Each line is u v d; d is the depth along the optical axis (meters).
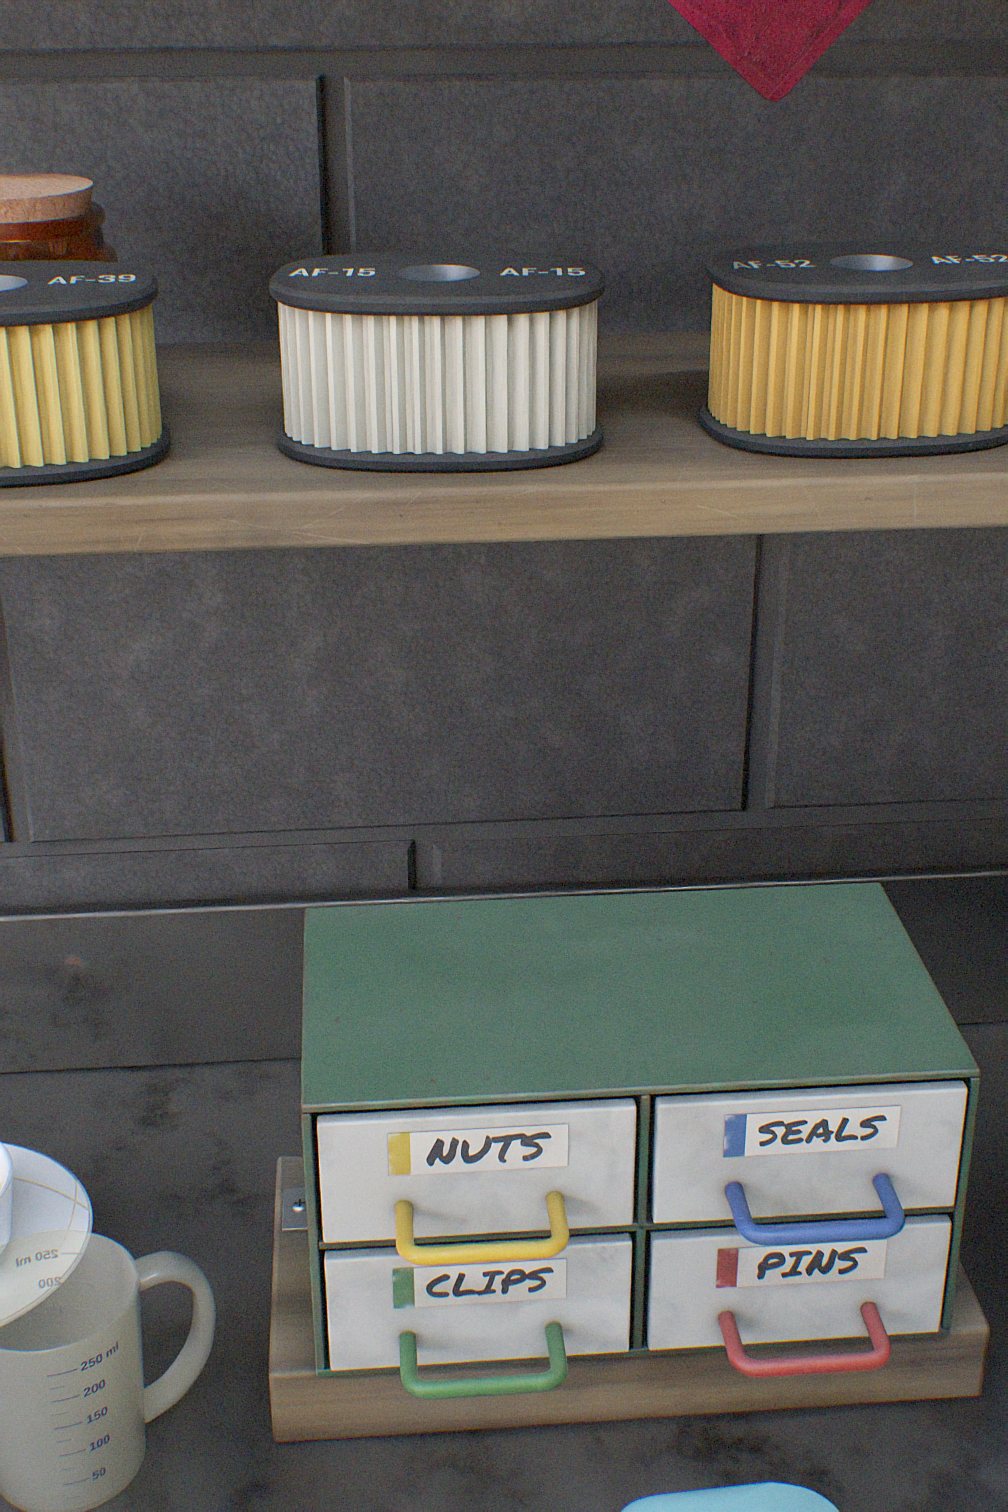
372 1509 0.782
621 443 0.758
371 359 0.706
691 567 0.994
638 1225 0.775
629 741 1.033
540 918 0.865
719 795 1.052
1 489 0.704
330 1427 0.811
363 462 0.720
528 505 0.709
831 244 0.785
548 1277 0.777
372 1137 0.740
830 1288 0.793
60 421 0.702
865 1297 0.796
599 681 1.017
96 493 0.700
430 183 0.900
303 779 1.025
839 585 1.006
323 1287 0.805
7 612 0.971
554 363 0.716
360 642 0.995
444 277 0.750
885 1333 0.782
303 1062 0.763
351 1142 0.740
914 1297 0.799
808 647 1.019
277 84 0.875
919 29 0.891
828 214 0.923
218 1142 1.004
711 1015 0.793
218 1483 0.794
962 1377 0.831
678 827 1.064
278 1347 0.810
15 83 0.866
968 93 0.905
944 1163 0.770
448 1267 0.770
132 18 0.858
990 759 1.057
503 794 1.040
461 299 0.693
